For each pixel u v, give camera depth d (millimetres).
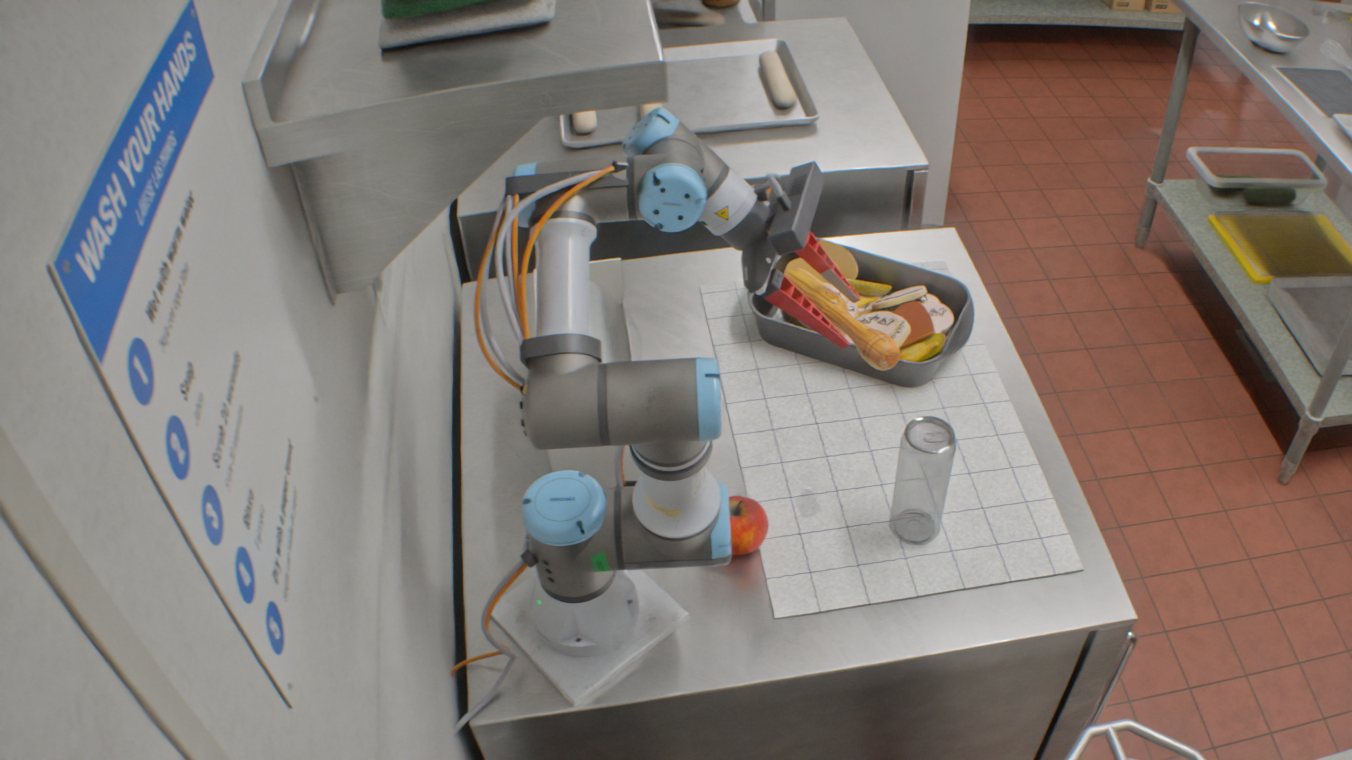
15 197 359
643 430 980
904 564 1398
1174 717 2302
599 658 1299
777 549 1410
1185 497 2679
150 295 499
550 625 1277
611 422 972
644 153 1063
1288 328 2718
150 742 451
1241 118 3886
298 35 777
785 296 1152
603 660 1298
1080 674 1446
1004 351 1644
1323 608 2475
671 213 1006
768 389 1582
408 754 1001
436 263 1596
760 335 1639
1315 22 2576
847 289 1248
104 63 441
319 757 719
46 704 358
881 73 2899
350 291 926
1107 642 1391
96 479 429
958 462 1502
